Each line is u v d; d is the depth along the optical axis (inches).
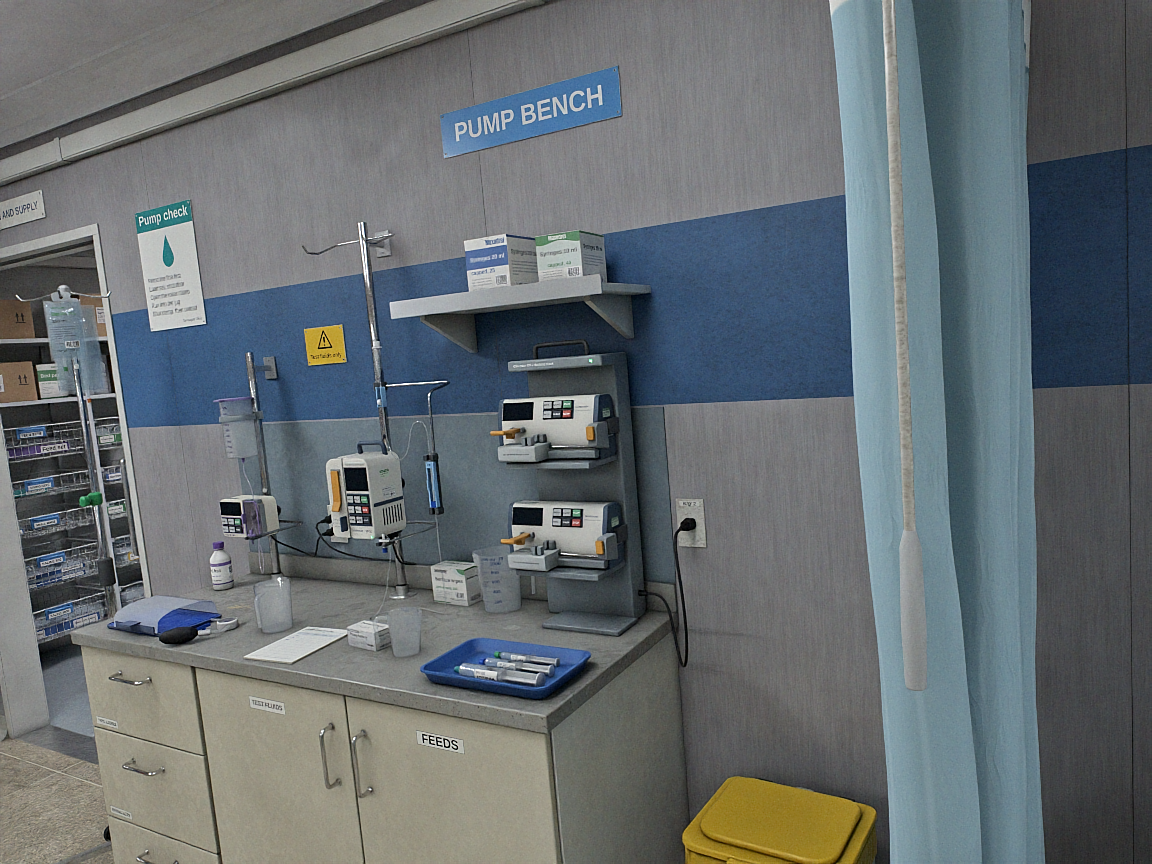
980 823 33.59
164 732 83.06
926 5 30.41
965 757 30.12
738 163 69.74
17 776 133.82
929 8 30.36
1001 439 31.51
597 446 69.86
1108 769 62.19
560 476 78.26
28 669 150.89
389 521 86.03
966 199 30.55
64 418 202.61
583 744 63.36
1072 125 57.77
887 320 29.12
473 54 81.21
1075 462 60.50
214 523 111.61
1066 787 63.79
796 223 68.05
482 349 85.57
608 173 75.79
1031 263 60.15
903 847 32.16
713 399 73.75
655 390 76.45
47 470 199.02
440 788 64.90
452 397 88.39
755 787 69.98
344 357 95.21
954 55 30.09
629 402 76.30
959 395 31.61
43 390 185.71
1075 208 58.35
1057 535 61.73
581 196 77.48
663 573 78.46
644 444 77.58
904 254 26.96
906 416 27.49
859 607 69.83
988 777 33.27
